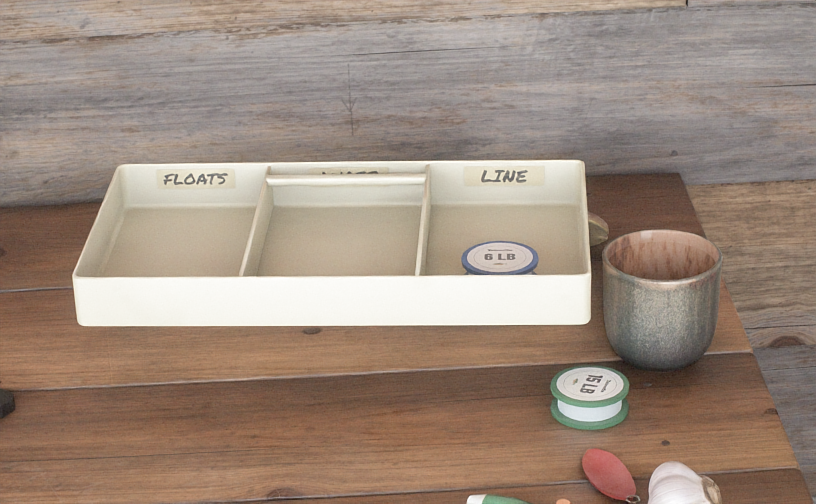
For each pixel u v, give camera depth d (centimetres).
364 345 156.8
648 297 147.4
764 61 180.7
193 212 162.9
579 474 140.0
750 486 137.8
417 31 178.1
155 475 141.5
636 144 183.1
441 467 141.4
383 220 160.6
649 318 148.2
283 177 159.5
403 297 144.9
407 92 180.2
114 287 145.7
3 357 156.7
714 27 179.2
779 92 181.9
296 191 162.9
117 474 141.7
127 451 144.3
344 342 157.3
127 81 178.4
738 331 156.8
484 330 158.2
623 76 180.6
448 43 178.6
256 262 152.9
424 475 140.5
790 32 179.7
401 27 177.9
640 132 182.7
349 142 181.7
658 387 149.8
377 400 149.5
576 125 182.1
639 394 149.1
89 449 144.6
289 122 180.7
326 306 145.5
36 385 152.8
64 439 145.9
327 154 182.0
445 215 161.0
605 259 149.9
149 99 179.2
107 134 180.2
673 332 148.5
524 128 182.0
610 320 150.8
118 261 155.8
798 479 138.3
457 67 179.5
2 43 176.5
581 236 156.8
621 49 179.6
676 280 146.7
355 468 141.6
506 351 155.3
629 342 149.9
